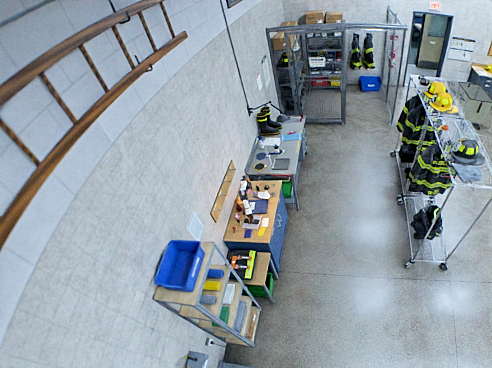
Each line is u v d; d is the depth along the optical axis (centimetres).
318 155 514.9
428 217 350.6
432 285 349.3
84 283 126.8
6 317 80.1
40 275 98.7
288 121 439.2
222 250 320.6
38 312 96.9
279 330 345.6
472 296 331.4
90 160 124.1
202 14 204.6
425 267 364.8
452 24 461.8
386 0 453.1
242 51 316.6
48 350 100.7
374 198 441.4
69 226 115.2
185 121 214.8
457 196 424.2
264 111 401.0
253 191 352.9
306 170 495.5
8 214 76.4
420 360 300.6
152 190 183.6
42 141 92.4
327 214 435.0
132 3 121.6
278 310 360.4
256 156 396.0
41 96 85.9
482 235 378.3
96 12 99.2
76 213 119.1
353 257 388.4
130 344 164.4
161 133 184.8
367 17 498.8
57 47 80.6
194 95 221.9
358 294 358.1
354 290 361.8
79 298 123.1
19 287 87.4
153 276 191.6
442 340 308.6
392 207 427.3
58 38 84.0
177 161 211.7
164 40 163.6
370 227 411.9
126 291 162.0
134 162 160.7
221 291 233.9
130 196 160.9
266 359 327.3
